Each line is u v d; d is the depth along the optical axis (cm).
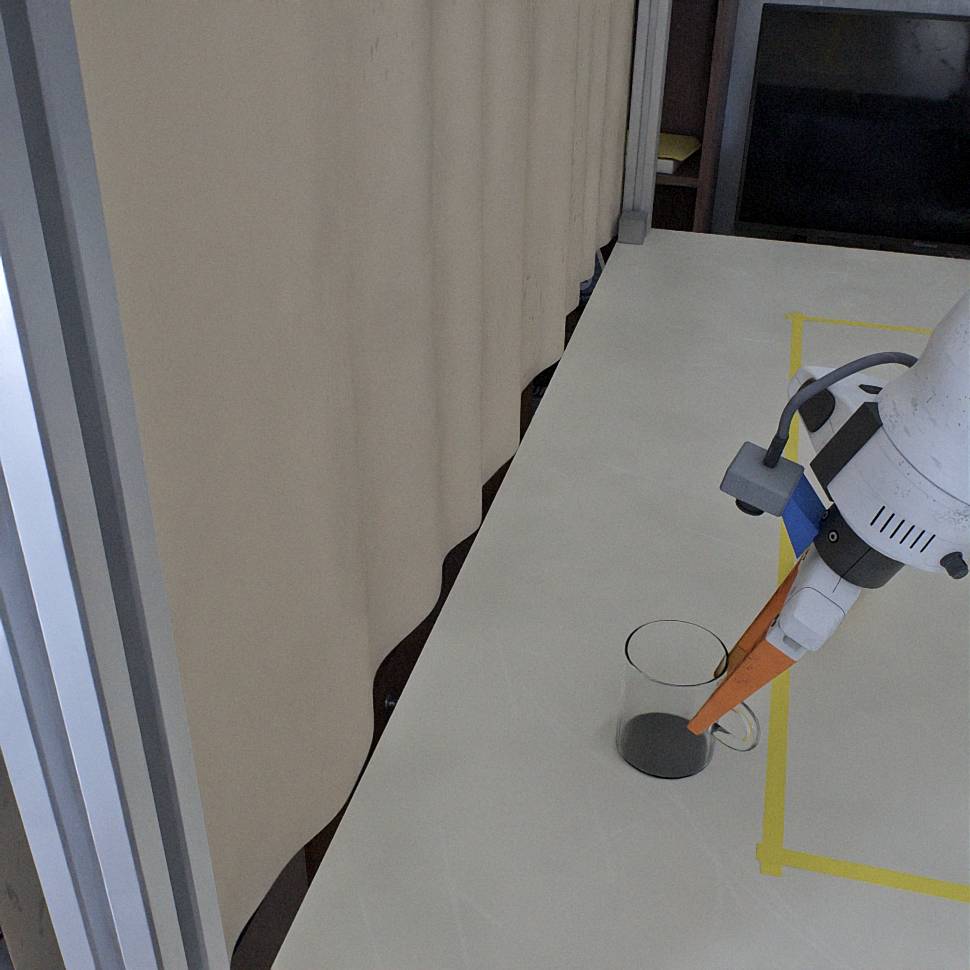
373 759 72.3
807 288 145.4
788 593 60.2
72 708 30.8
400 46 61.6
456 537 93.1
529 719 75.8
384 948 60.3
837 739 74.6
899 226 209.6
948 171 202.4
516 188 92.4
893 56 195.5
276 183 47.4
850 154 205.6
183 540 47.5
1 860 37.1
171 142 40.8
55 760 33.0
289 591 57.0
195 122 41.6
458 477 90.2
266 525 53.5
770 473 59.8
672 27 220.9
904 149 202.6
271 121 46.0
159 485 44.4
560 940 60.9
